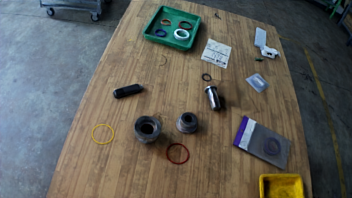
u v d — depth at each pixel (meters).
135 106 0.733
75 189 0.539
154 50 0.906
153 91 0.782
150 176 0.604
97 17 2.284
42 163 1.355
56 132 1.517
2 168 1.246
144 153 0.642
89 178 0.566
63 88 1.754
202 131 0.720
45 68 1.841
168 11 1.083
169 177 0.612
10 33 2.037
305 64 2.584
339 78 2.604
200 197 0.589
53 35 2.110
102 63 0.819
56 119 1.578
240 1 3.240
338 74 2.658
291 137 0.765
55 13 2.339
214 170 0.646
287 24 3.136
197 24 1.019
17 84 1.683
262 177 0.620
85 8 2.206
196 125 0.715
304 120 2.007
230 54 0.978
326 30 3.453
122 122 0.690
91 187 0.552
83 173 0.571
